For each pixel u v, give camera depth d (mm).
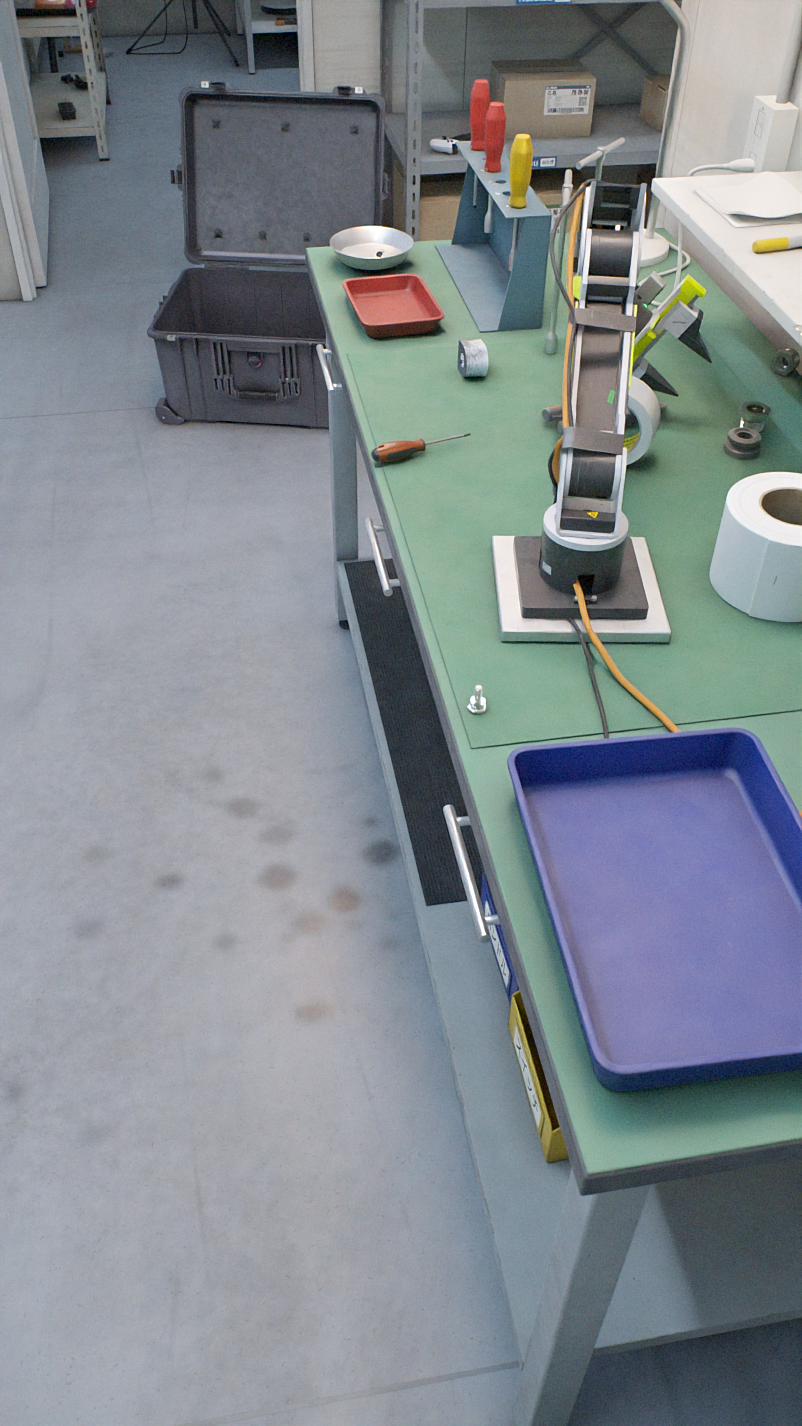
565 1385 1262
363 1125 1770
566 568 1279
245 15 5911
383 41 3616
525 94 3500
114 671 2546
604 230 1295
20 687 2505
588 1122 869
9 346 3717
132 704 2468
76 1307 1572
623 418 1245
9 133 3705
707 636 1295
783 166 1789
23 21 4748
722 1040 918
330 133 3379
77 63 6229
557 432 1630
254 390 3267
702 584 1367
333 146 3393
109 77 6034
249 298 3534
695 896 1023
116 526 2965
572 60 3650
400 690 2204
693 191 1668
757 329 1888
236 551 2888
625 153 3492
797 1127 867
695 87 2070
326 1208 1675
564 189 1643
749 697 1220
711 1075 880
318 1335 1549
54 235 4417
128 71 6122
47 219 4467
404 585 1380
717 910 1012
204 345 3179
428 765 2055
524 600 1290
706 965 970
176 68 6174
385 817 2236
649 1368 1523
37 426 3339
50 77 5516
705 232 1554
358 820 2230
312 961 1990
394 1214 1670
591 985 954
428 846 1916
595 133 3621
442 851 1911
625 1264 1426
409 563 1397
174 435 3309
